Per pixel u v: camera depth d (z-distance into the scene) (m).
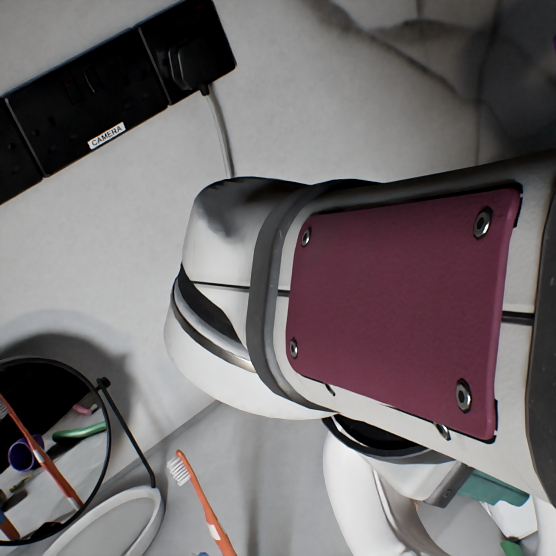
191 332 0.237
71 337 0.918
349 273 0.157
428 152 1.126
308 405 0.198
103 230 0.907
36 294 0.885
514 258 0.109
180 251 0.964
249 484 0.912
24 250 0.867
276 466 0.920
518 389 0.105
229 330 0.231
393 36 1.049
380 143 1.079
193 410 1.027
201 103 0.932
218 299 0.227
